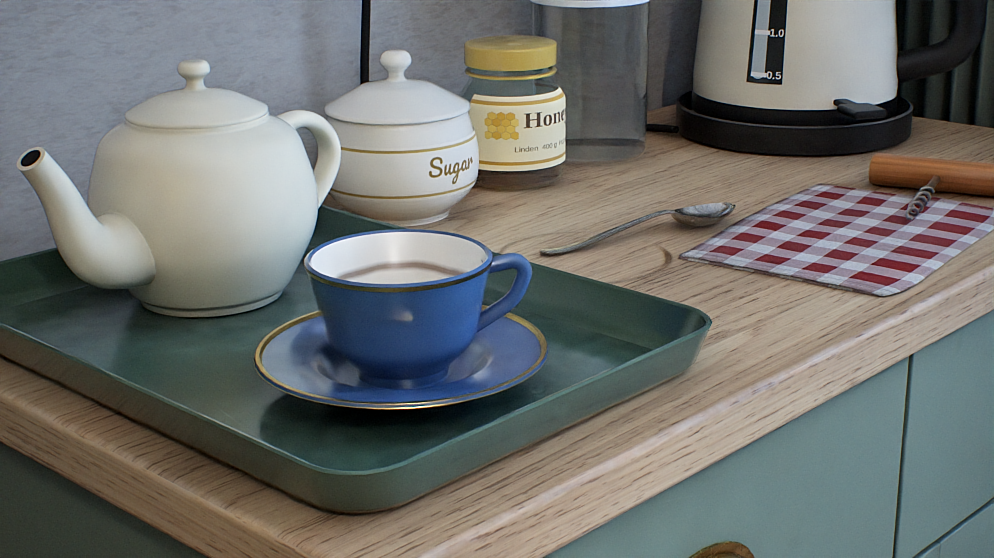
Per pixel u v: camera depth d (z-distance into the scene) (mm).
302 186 746
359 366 637
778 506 723
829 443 748
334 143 833
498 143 977
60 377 663
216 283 730
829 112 1071
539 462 592
